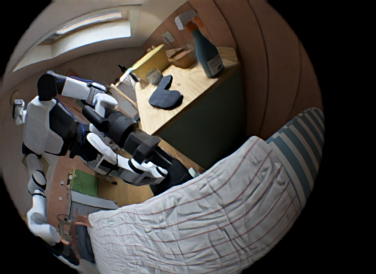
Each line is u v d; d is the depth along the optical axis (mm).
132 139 231
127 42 1061
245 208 72
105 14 431
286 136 70
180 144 447
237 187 97
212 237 72
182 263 53
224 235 64
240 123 503
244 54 207
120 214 186
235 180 103
